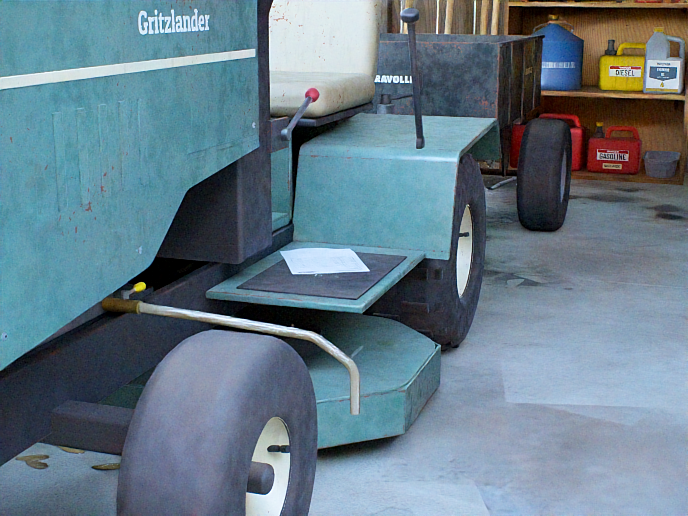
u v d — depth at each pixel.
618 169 4.892
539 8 5.134
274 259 2.126
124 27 1.383
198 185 1.904
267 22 1.926
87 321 1.580
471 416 2.109
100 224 1.366
